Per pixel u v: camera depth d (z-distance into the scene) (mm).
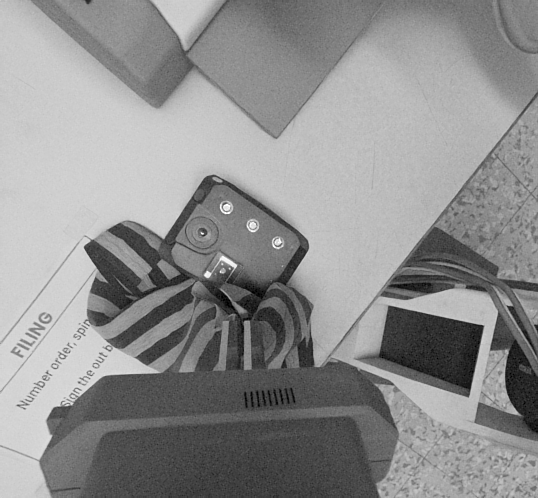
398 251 427
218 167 372
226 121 368
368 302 428
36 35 329
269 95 340
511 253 1327
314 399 141
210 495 109
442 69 407
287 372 152
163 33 286
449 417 460
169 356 365
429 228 434
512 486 1483
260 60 334
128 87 346
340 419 138
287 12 333
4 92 329
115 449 118
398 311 558
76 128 342
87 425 123
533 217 1324
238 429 129
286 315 277
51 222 348
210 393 138
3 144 333
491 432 439
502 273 1331
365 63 388
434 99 410
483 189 1267
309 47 341
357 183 405
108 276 351
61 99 337
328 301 418
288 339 308
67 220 351
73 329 365
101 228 358
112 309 352
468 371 485
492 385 1393
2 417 364
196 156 367
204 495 109
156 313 352
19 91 331
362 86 391
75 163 346
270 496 111
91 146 346
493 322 436
